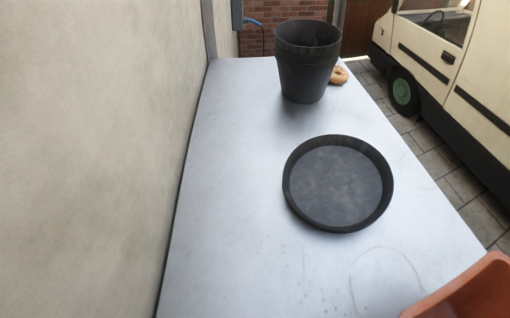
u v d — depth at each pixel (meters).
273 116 0.516
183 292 0.121
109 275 0.079
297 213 0.236
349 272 0.153
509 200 0.593
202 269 0.153
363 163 0.342
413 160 0.338
